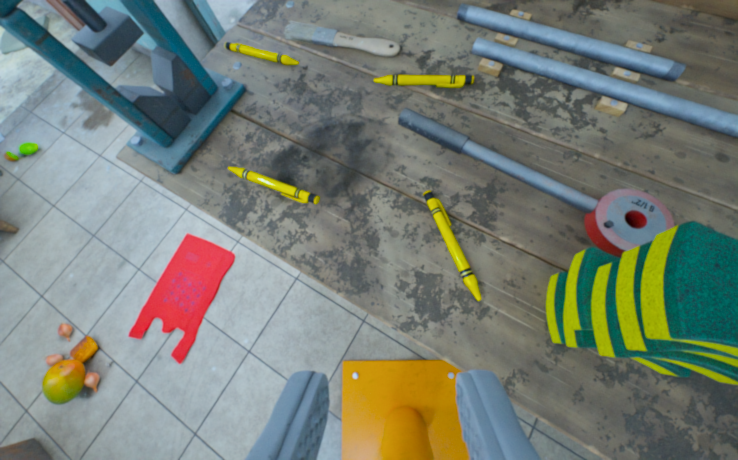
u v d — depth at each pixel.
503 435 0.065
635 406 0.278
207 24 1.579
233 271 1.280
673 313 0.161
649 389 0.281
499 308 0.319
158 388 1.158
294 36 0.477
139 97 0.364
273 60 0.468
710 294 0.159
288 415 0.075
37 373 1.232
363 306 0.336
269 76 0.467
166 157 0.420
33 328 1.300
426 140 0.397
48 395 1.069
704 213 0.327
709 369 0.197
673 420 0.272
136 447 1.098
